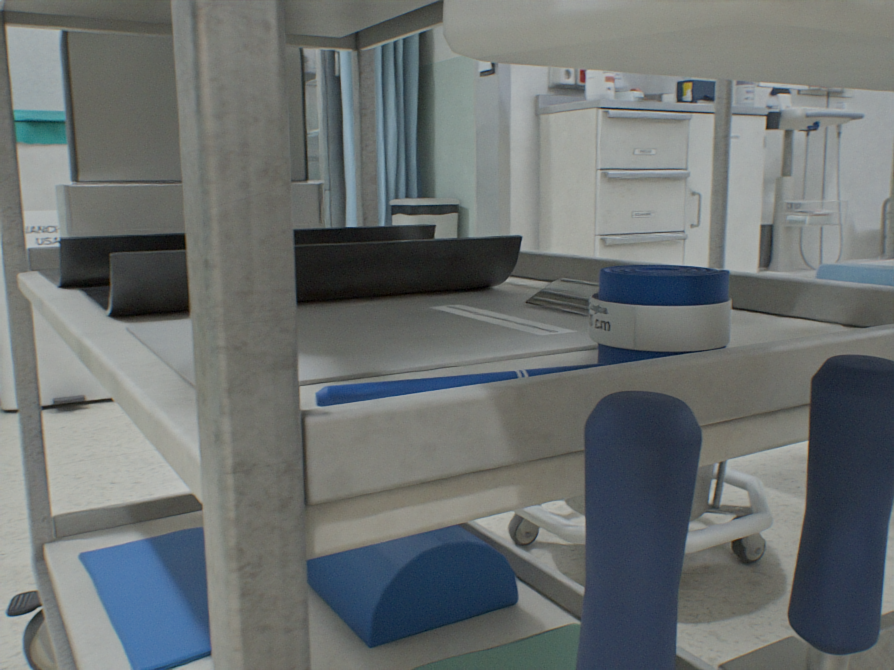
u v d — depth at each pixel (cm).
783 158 391.6
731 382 34.1
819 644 30.3
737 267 366.0
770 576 131.8
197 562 98.1
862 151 459.3
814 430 29.6
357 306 66.4
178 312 66.4
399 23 106.0
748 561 135.7
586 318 59.3
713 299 41.9
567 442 30.3
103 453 196.6
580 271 80.1
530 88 348.0
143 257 60.5
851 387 28.2
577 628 80.2
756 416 36.1
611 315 42.6
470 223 492.6
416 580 81.7
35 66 258.3
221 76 21.9
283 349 23.8
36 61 258.3
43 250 100.9
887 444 28.3
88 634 83.4
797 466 182.5
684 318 41.2
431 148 522.8
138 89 106.6
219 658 25.5
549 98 349.7
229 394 23.2
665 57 20.3
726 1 14.0
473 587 85.3
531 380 29.6
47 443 204.8
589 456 24.2
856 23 15.0
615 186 326.1
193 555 99.9
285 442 24.2
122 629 83.1
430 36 511.1
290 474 24.4
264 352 23.5
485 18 19.6
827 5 14.3
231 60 22.0
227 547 23.9
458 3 20.5
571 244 339.2
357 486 26.3
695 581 130.4
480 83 350.5
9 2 89.6
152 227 108.5
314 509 26.4
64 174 227.7
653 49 18.6
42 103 260.7
